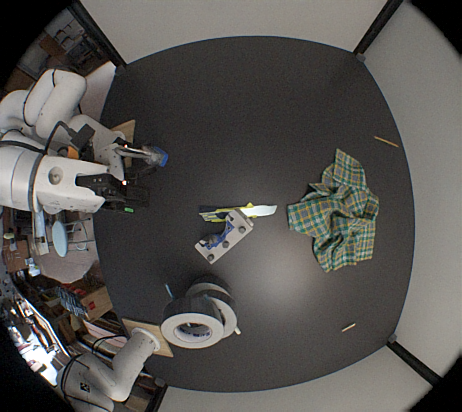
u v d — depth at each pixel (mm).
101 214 434
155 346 388
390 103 434
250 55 456
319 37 429
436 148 267
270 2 264
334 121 446
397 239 432
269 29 422
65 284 899
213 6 277
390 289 424
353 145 443
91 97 1391
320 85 452
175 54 458
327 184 417
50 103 123
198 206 435
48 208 181
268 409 281
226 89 449
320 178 439
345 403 189
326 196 413
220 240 320
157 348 394
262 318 423
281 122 445
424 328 228
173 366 411
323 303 425
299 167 440
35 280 1238
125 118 446
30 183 70
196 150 441
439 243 285
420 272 368
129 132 431
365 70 461
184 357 415
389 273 427
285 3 260
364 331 417
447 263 225
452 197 224
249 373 412
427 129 285
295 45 462
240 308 425
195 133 443
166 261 429
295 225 418
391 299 422
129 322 407
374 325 418
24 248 1132
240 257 431
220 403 331
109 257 428
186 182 438
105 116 448
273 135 443
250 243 432
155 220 434
